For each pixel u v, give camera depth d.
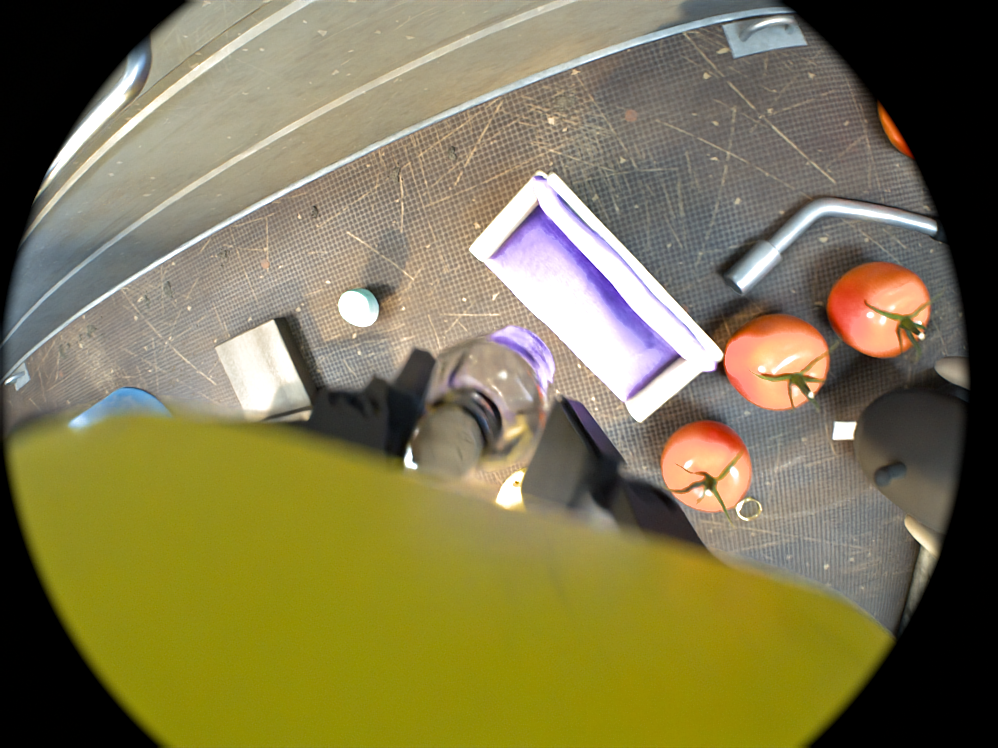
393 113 0.345
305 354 0.472
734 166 0.345
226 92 0.232
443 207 0.401
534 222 0.346
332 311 0.452
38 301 0.410
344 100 0.298
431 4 0.220
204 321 0.486
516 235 0.351
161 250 0.450
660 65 0.334
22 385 0.596
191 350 0.501
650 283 0.300
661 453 0.428
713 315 0.383
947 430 0.258
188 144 0.270
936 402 0.287
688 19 0.310
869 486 0.395
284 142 0.326
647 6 0.278
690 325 0.301
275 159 0.350
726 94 0.330
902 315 0.286
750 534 0.434
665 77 0.336
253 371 0.466
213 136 0.274
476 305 0.422
